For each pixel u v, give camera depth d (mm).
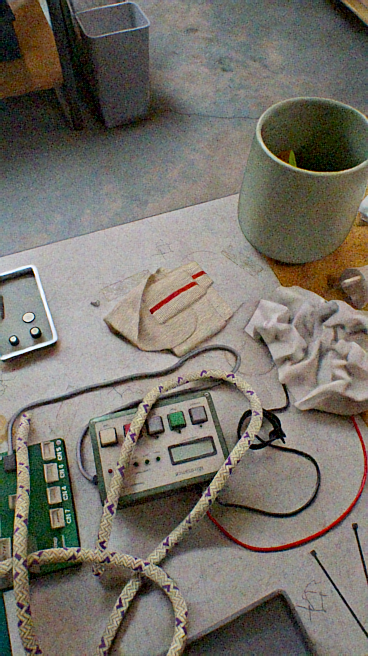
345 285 562
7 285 601
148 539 453
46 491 461
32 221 1801
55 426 510
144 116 2106
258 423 473
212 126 2102
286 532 457
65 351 557
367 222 663
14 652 406
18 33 2098
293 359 537
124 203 1854
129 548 449
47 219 1807
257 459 493
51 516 441
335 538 455
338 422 514
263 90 2243
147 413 466
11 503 448
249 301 595
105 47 1784
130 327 553
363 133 532
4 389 531
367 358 538
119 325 555
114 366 547
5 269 618
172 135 2068
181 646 382
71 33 2153
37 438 503
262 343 564
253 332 556
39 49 2034
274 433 491
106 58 1820
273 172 500
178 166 1966
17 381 536
